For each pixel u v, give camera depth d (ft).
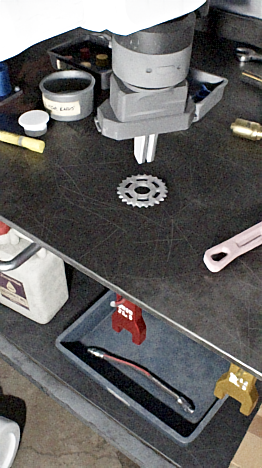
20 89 3.052
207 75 2.928
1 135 2.643
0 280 4.306
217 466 3.523
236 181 2.400
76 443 4.434
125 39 1.648
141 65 1.689
